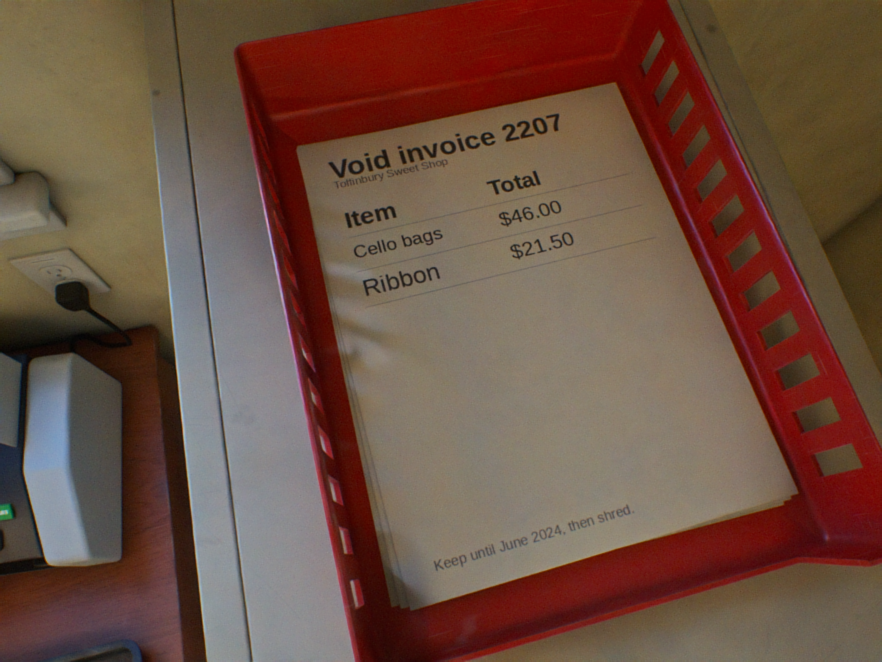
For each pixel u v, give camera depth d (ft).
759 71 2.386
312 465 1.161
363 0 1.513
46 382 2.579
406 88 1.403
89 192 2.198
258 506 1.135
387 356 1.206
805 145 3.002
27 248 2.420
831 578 1.126
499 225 1.303
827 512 1.121
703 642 1.086
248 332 1.239
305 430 1.181
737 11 2.060
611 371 1.210
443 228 1.297
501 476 1.141
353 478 1.143
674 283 1.273
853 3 2.142
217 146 1.371
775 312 1.144
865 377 1.249
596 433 1.171
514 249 1.286
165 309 3.141
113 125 1.933
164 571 2.869
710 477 1.152
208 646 1.060
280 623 1.075
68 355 2.635
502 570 1.090
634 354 1.223
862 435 1.008
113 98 1.836
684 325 1.245
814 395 1.093
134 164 2.116
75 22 1.583
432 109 1.403
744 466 1.160
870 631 1.099
